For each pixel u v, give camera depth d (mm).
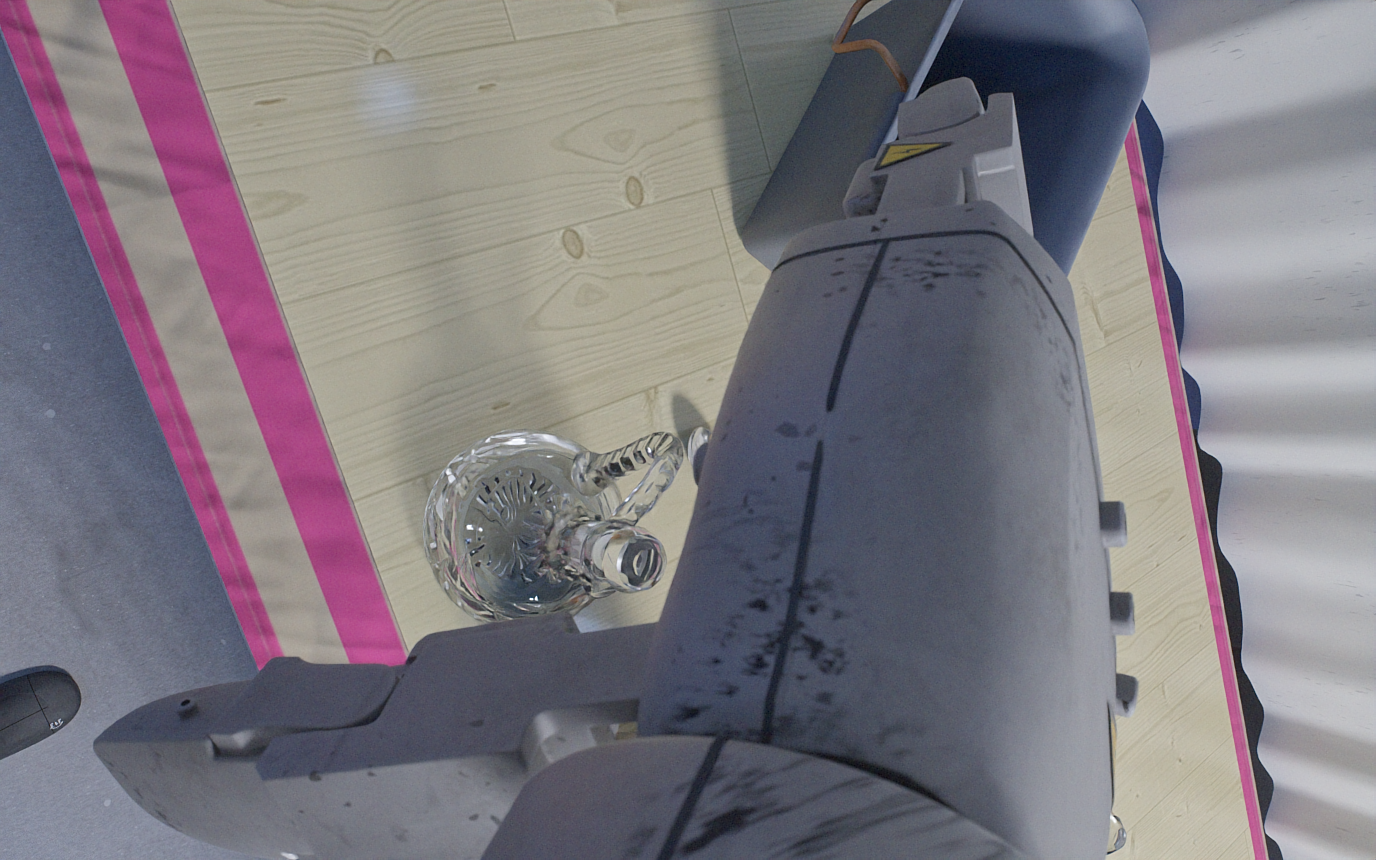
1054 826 82
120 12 390
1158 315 765
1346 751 804
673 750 72
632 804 69
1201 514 804
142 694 1090
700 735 83
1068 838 86
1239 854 844
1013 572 85
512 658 118
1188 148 746
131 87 393
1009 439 91
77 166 384
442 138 458
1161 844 781
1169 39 710
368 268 442
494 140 472
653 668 91
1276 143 686
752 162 552
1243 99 699
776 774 68
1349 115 647
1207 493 1576
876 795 67
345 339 437
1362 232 652
